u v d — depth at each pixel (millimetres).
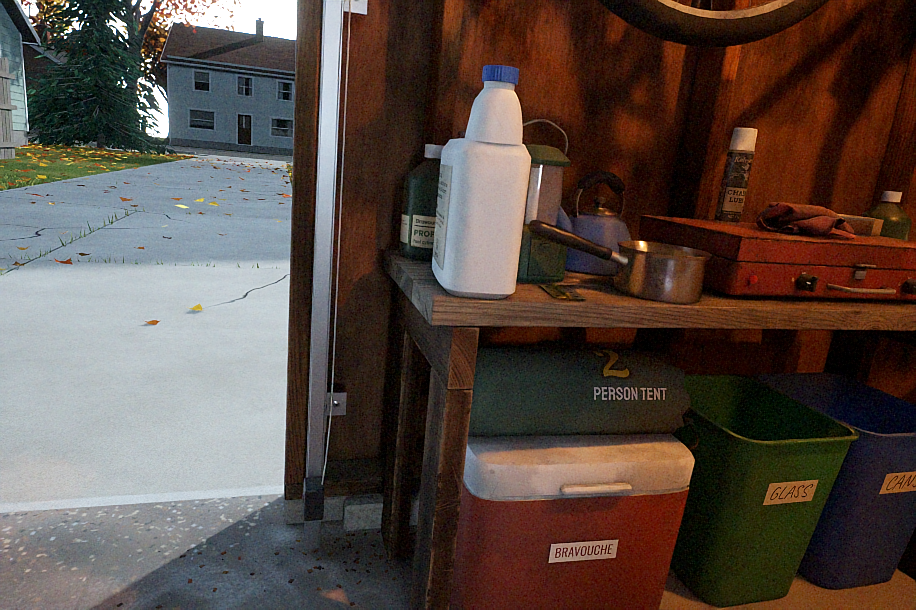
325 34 929
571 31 1212
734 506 1037
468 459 927
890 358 1712
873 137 1492
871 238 1101
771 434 1243
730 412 1333
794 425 1192
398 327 1096
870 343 1358
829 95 1424
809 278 922
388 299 1251
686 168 1333
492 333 1339
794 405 1196
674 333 1369
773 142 1415
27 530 1138
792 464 1027
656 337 1425
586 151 1289
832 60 1401
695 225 1003
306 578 1081
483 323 767
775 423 1236
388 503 1155
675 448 1002
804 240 924
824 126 1443
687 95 1321
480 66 1180
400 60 1136
